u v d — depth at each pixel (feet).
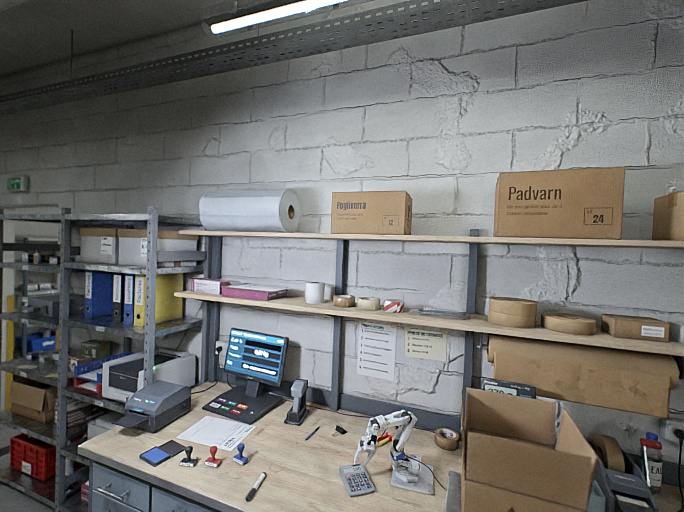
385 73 5.705
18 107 8.494
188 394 5.628
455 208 5.306
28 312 7.632
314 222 6.220
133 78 6.727
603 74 4.591
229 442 4.858
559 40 4.776
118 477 4.487
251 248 6.742
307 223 6.274
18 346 12.296
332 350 6.105
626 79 4.499
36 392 7.417
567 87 4.745
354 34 5.075
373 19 4.763
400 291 5.639
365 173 5.849
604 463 4.117
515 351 4.262
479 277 5.185
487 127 5.128
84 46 8.220
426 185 5.468
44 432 7.016
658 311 4.394
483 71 5.143
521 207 4.112
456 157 5.295
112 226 8.247
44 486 7.206
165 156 7.582
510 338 4.381
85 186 8.608
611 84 4.559
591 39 4.639
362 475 4.184
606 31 4.576
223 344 6.850
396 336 5.669
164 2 6.599
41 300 7.449
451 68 5.314
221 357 7.041
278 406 6.012
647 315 4.436
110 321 6.616
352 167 5.937
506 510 2.953
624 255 4.520
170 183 7.533
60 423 6.682
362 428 5.383
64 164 8.914
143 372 5.969
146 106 7.788
